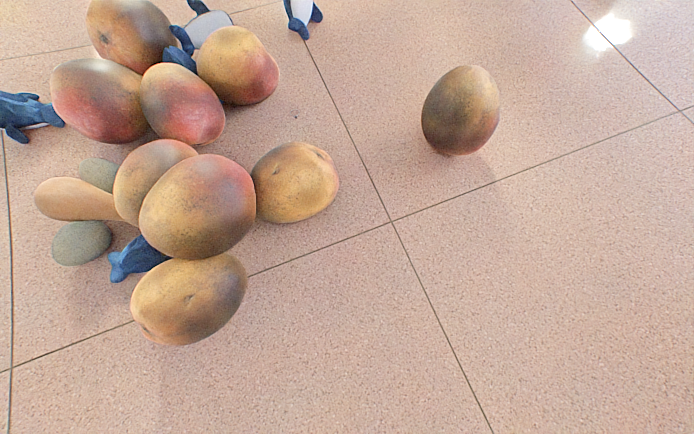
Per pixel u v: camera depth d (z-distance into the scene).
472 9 0.625
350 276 0.439
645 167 0.500
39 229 0.463
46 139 0.516
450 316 0.420
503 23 0.611
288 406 0.383
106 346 0.407
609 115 0.535
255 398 0.386
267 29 0.606
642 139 0.517
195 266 0.337
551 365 0.400
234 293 0.353
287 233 0.461
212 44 0.448
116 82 0.438
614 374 0.398
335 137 0.520
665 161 0.503
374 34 0.603
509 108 0.541
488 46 0.591
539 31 0.602
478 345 0.408
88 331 0.414
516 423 0.378
